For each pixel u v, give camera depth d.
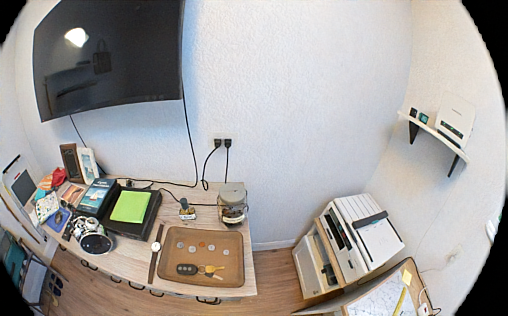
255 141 0.591
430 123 0.342
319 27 0.363
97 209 0.335
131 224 0.371
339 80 0.470
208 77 0.449
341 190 0.821
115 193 0.455
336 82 0.475
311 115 0.546
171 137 0.552
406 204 0.480
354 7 0.292
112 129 0.498
